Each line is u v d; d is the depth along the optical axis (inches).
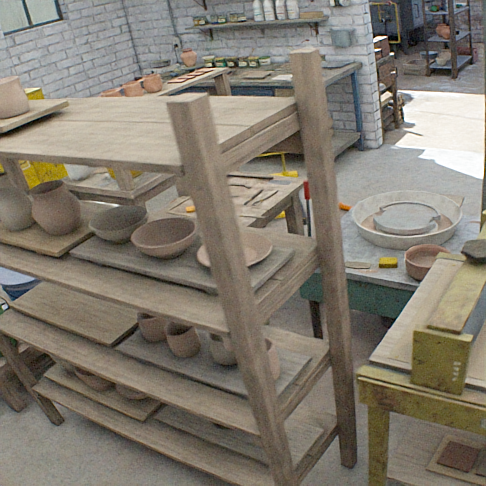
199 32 186.80
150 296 47.52
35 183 164.36
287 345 61.23
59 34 176.50
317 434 65.03
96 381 75.07
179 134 31.86
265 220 97.60
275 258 47.71
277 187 101.75
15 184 73.12
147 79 99.11
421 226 86.78
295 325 104.46
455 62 246.38
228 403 54.39
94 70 193.23
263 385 44.39
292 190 99.67
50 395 79.51
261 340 42.41
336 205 48.25
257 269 46.54
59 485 76.12
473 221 91.43
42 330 70.13
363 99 170.89
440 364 44.25
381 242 87.12
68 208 56.24
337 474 72.40
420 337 43.63
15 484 76.76
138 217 56.02
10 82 47.14
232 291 38.29
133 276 50.91
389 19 306.59
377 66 219.51
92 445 83.24
